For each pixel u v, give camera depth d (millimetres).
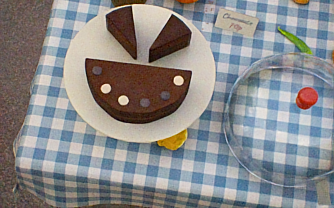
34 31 2168
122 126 1194
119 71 1165
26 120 1288
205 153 1278
